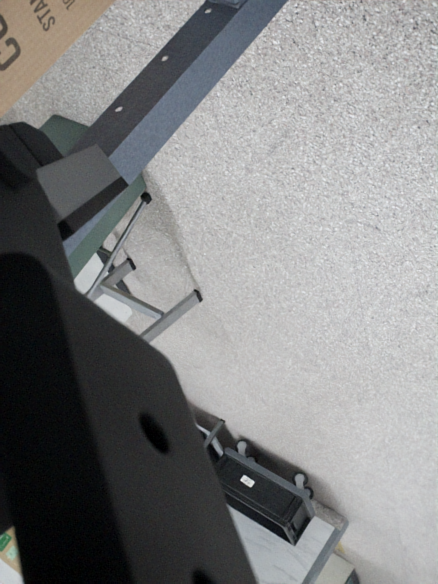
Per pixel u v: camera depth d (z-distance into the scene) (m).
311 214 2.357
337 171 2.101
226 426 5.090
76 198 0.077
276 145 2.175
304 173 2.203
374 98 1.789
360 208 2.176
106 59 2.348
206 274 3.227
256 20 0.816
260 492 4.791
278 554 5.126
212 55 0.779
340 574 6.230
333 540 5.088
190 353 4.262
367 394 3.226
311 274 2.669
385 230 2.190
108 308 3.892
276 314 3.125
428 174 1.888
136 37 2.161
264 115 2.096
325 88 1.862
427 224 2.051
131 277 3.830
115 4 2.097
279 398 3.963
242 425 4.827
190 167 2.574
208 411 5.056
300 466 4.783
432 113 1.717
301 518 4.880
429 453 3.340
